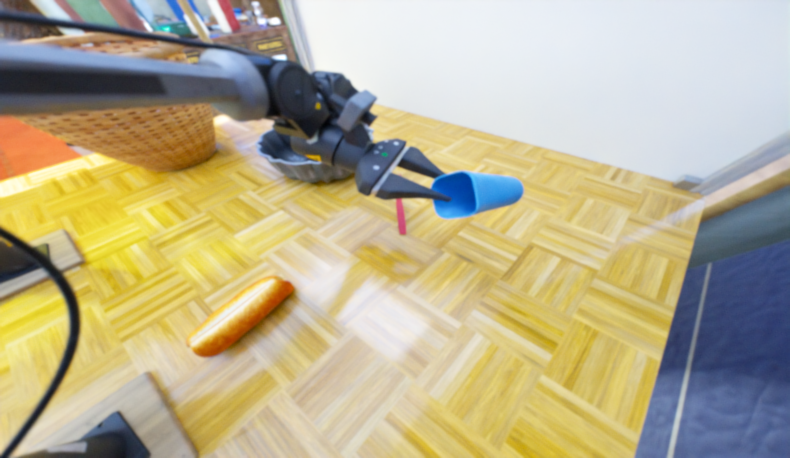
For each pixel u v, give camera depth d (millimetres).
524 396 278
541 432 256
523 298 358
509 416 266
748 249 984
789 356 553
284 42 2251
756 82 375
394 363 304
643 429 687
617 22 412
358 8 657
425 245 431
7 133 2619
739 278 803
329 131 258
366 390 286
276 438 259
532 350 310
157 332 339
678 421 633
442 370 298
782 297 657
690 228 440
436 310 349
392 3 597
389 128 744
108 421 262
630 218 461
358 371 300
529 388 283
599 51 450
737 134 427
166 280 396
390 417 268
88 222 496
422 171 299
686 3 360
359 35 715
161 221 492
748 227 915
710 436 559
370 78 810
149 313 359
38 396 291
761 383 557
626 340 315
